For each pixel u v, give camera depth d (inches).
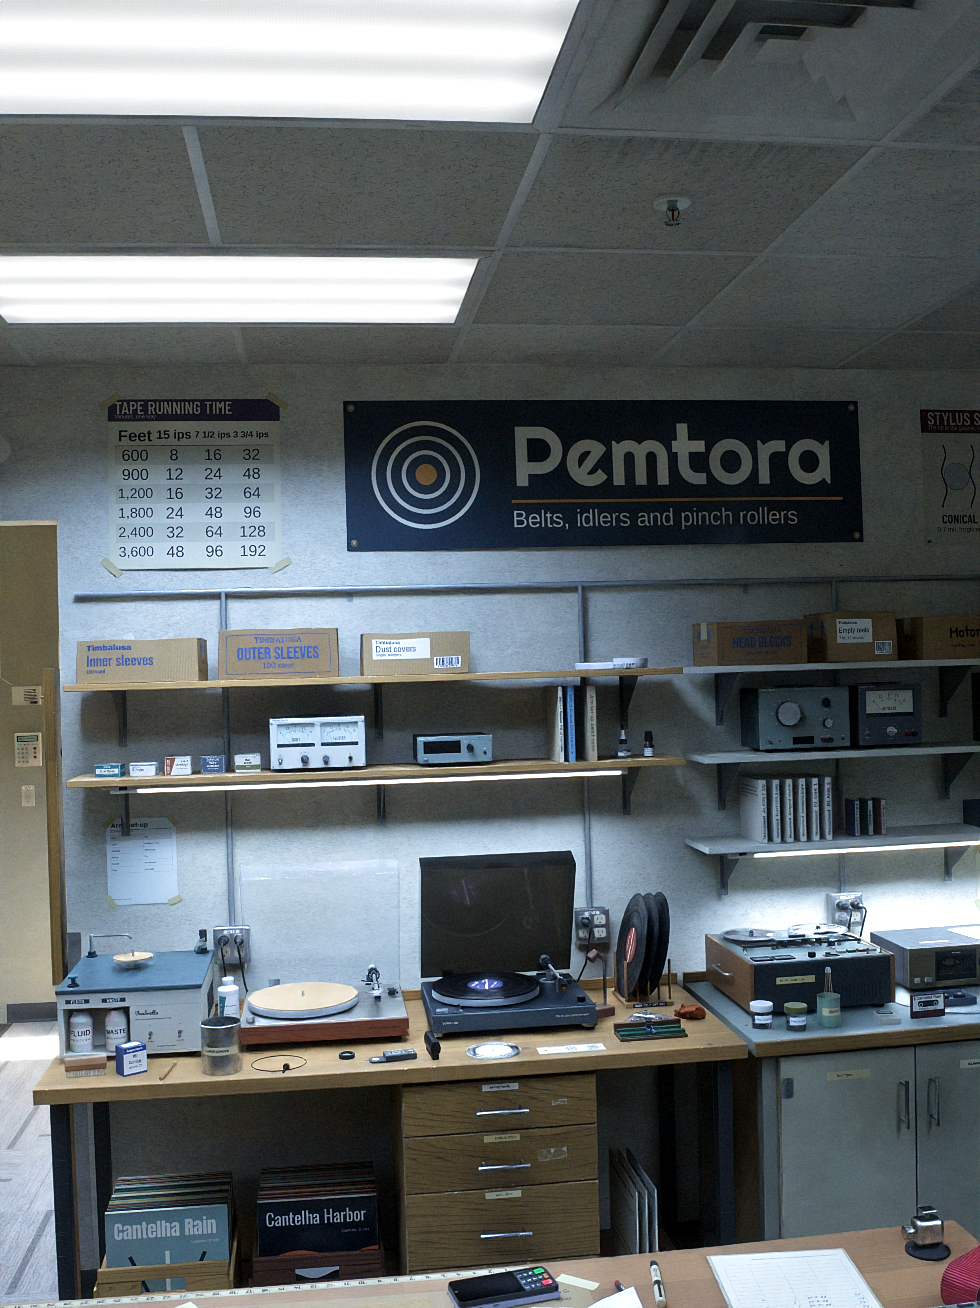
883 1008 134.57
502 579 148.80
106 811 142.27
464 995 131.19
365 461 146.82
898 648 152.05
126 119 78.66
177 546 143.59
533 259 110.65
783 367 153.52
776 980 132.82
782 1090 125.13
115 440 143.13
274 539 145.25
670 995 139.59
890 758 154.70
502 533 148.42
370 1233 128.12
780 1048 124.40
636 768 143.66
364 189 93.14
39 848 262.71
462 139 84.91
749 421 152.95
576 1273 77.23
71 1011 125.76
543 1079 122.04
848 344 143.30
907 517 155.66
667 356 147.22
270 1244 126.91
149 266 108.29
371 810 146.21
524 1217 121.51
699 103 80.72
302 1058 123.29
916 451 156.01
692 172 91.50
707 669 141.28
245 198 94.17
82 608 142.39
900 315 131.41
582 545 149.59
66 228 98.96
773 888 152.38
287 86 75.56
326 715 143.36
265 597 145.13
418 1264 120.06
